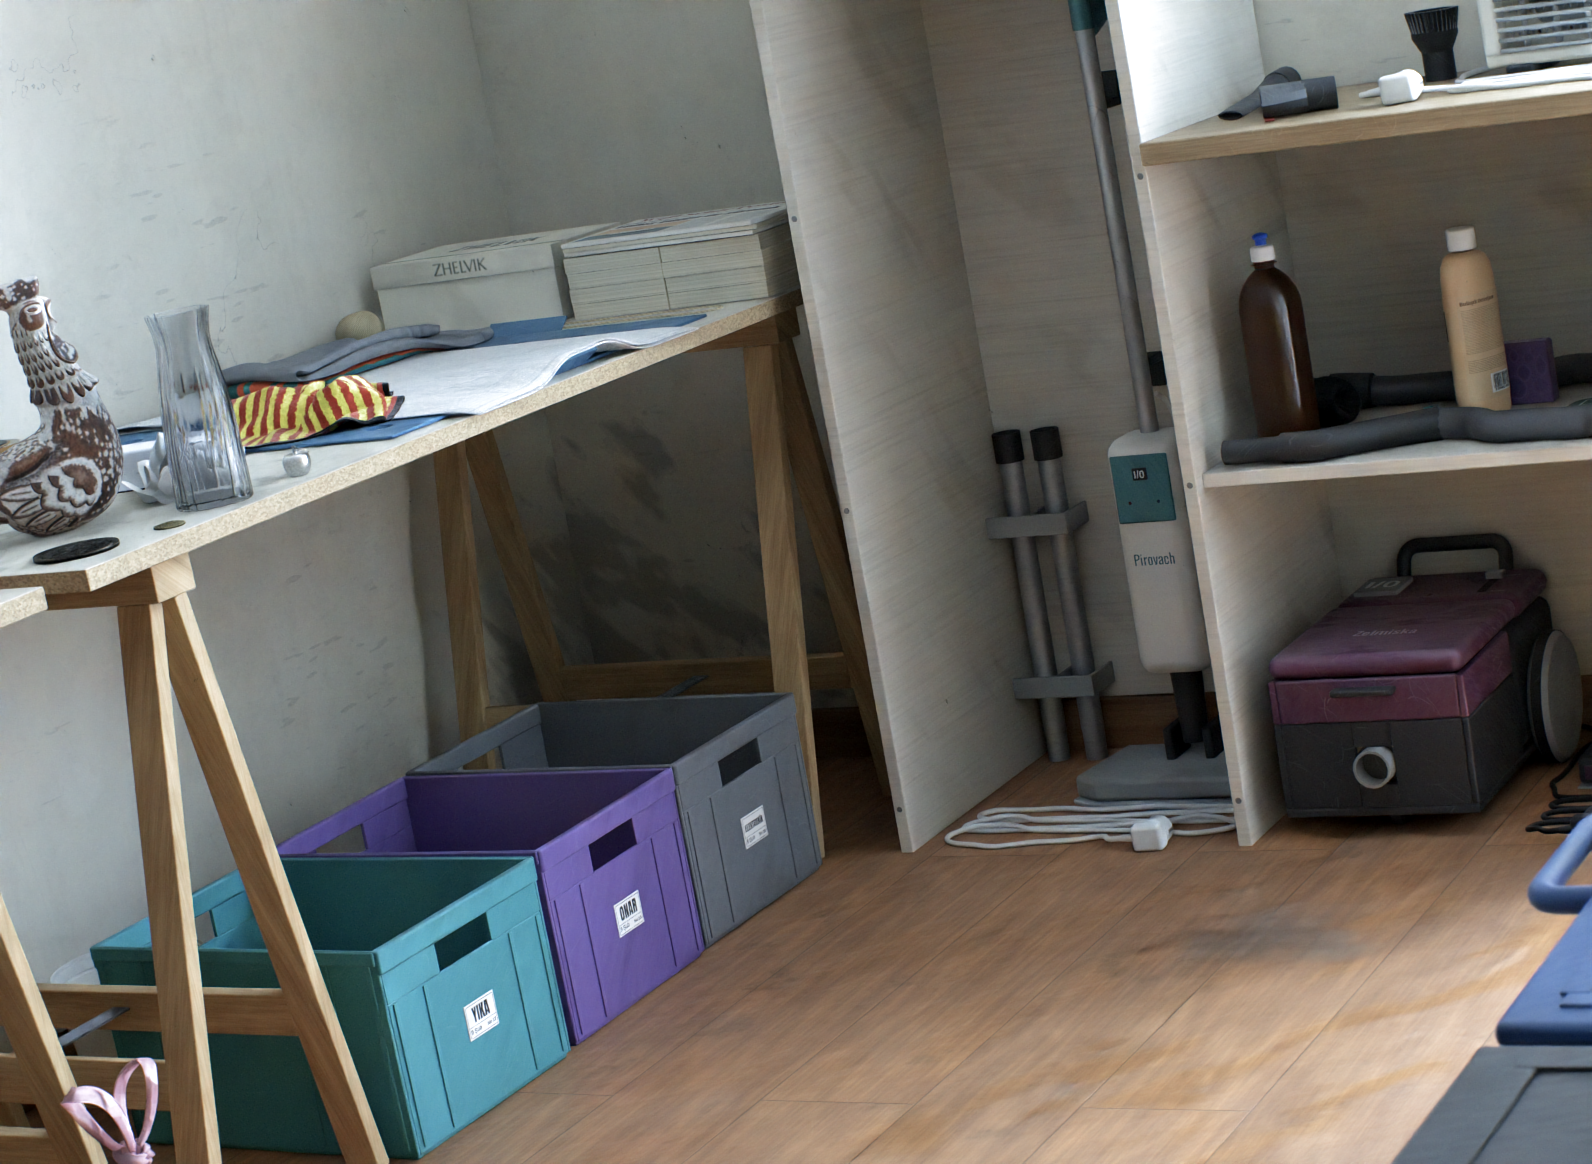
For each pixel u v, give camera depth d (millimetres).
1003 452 4562
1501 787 4033
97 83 4140
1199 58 4104
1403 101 3841
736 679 4652
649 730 4414
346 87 4601
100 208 4134
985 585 4570
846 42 4309
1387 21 4212
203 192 4315
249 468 3558
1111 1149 3212
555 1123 3565
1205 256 4078
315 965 3425
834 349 4231
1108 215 4276
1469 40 4166
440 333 4332
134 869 4119
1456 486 4316
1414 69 4212
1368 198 4271
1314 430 3964
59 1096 3082
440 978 3568
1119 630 4609
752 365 4355
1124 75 3913
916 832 4350
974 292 4580
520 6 4829
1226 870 4023
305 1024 3450
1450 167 4206
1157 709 4617
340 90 4588
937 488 4460
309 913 3913
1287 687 4037
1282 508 4256
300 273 4487
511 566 4745
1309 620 4318
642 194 4814
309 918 3915
